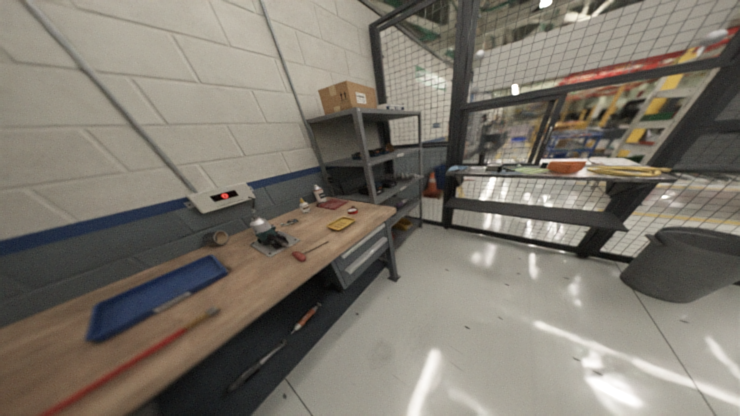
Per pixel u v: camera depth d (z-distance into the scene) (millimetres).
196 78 734
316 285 1278
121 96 606
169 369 378
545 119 1138
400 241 1763
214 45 751
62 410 333
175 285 622
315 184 1322
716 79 775
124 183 651
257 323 1049
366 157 1030
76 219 594
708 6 721
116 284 671
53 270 581
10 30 459
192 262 705
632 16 816
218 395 756
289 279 592
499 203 1525
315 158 1270
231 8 765
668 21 779
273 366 834
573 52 956
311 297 1183
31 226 537
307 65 1077
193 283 621
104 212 632
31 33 478
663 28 782
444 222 2034
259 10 840
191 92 730
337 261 802
